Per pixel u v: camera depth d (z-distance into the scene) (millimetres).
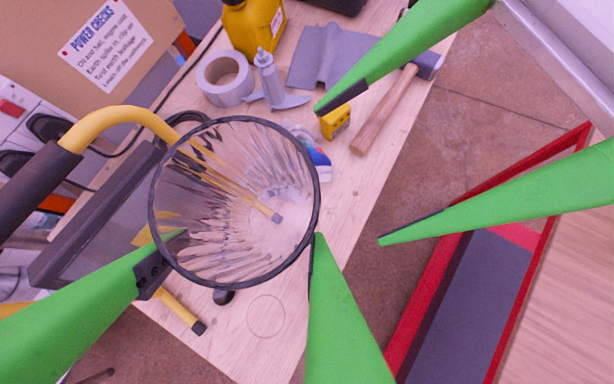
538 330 443
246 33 502
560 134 1330
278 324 412
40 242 670
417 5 125
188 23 821
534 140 1335
